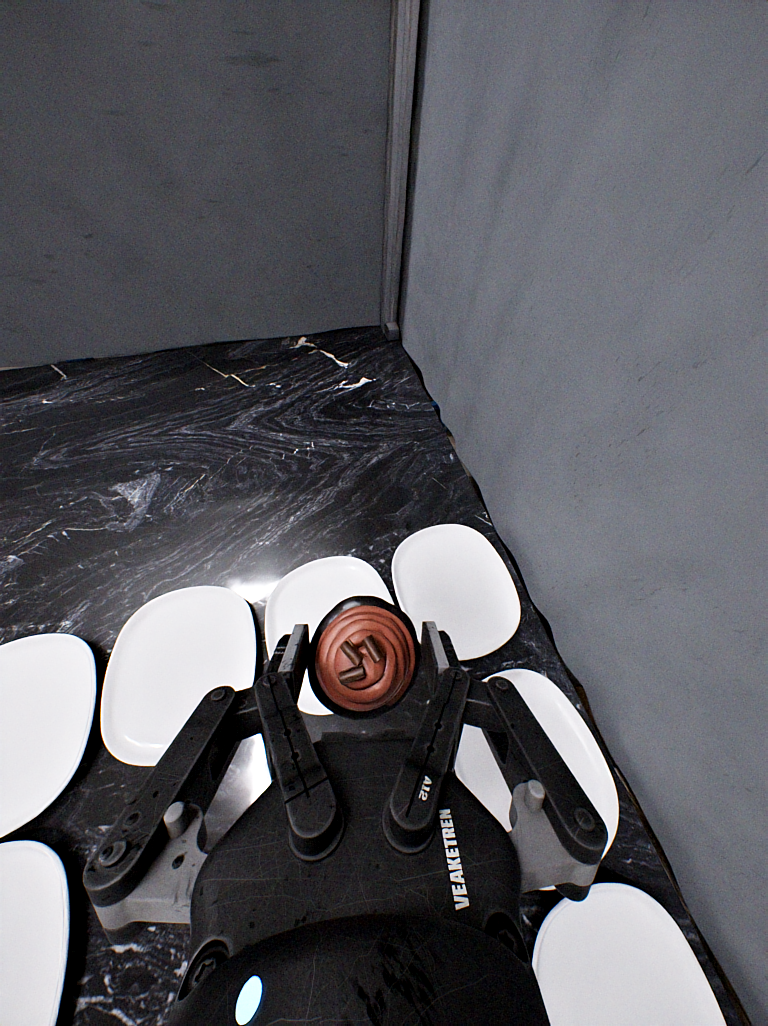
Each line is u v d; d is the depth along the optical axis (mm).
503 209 353
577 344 309
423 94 450
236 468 556
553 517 400
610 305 268
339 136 502
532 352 369
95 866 77
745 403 204
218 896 74
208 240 559
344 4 406
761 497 203
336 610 184
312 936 53
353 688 154
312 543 499
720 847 290
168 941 300
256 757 369
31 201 462
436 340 586
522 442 421
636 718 346
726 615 239
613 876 342
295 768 96
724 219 188
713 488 228
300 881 77
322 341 738
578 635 404
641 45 207
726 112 180
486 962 54
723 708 261
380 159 534
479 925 71
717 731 266
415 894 75
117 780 351
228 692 127
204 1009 50
